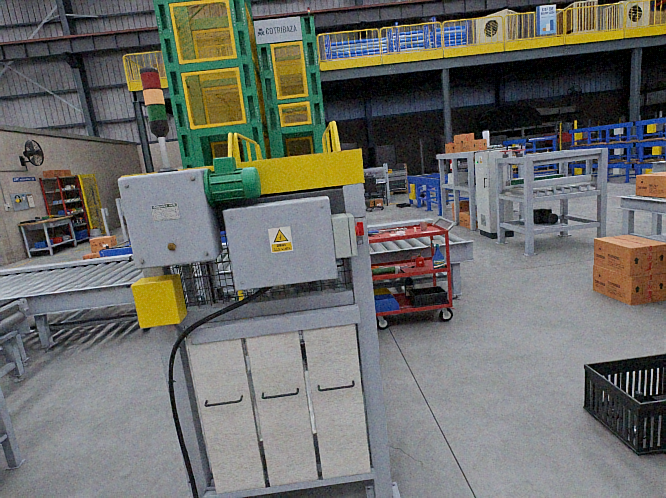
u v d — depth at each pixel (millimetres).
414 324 3808
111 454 2452
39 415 2980
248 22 11197
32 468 2408
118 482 2214
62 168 12733
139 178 1396
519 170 7502
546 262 5230
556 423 2280
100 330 4617
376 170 13901
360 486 1998
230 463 1738
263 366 1663
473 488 1911
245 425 1708
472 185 7477
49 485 2251
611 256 3826
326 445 1747
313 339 1653
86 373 3575
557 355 2984
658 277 3649
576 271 4757
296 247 1513
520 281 4637
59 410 3017
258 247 1505
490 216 6776
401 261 4068
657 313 3465
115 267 4989
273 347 1649
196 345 1629
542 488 1868
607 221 7175
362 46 14335
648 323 3309
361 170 1584
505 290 4410
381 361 3192
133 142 18220
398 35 13922
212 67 10656
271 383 1679
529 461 2033
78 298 4078
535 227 7360
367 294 1681
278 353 1656
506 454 2096
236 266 1513
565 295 4083
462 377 2841
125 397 3094
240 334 1624
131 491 2138
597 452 2040
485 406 2498
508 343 3245
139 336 4299
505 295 4267
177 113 10816
